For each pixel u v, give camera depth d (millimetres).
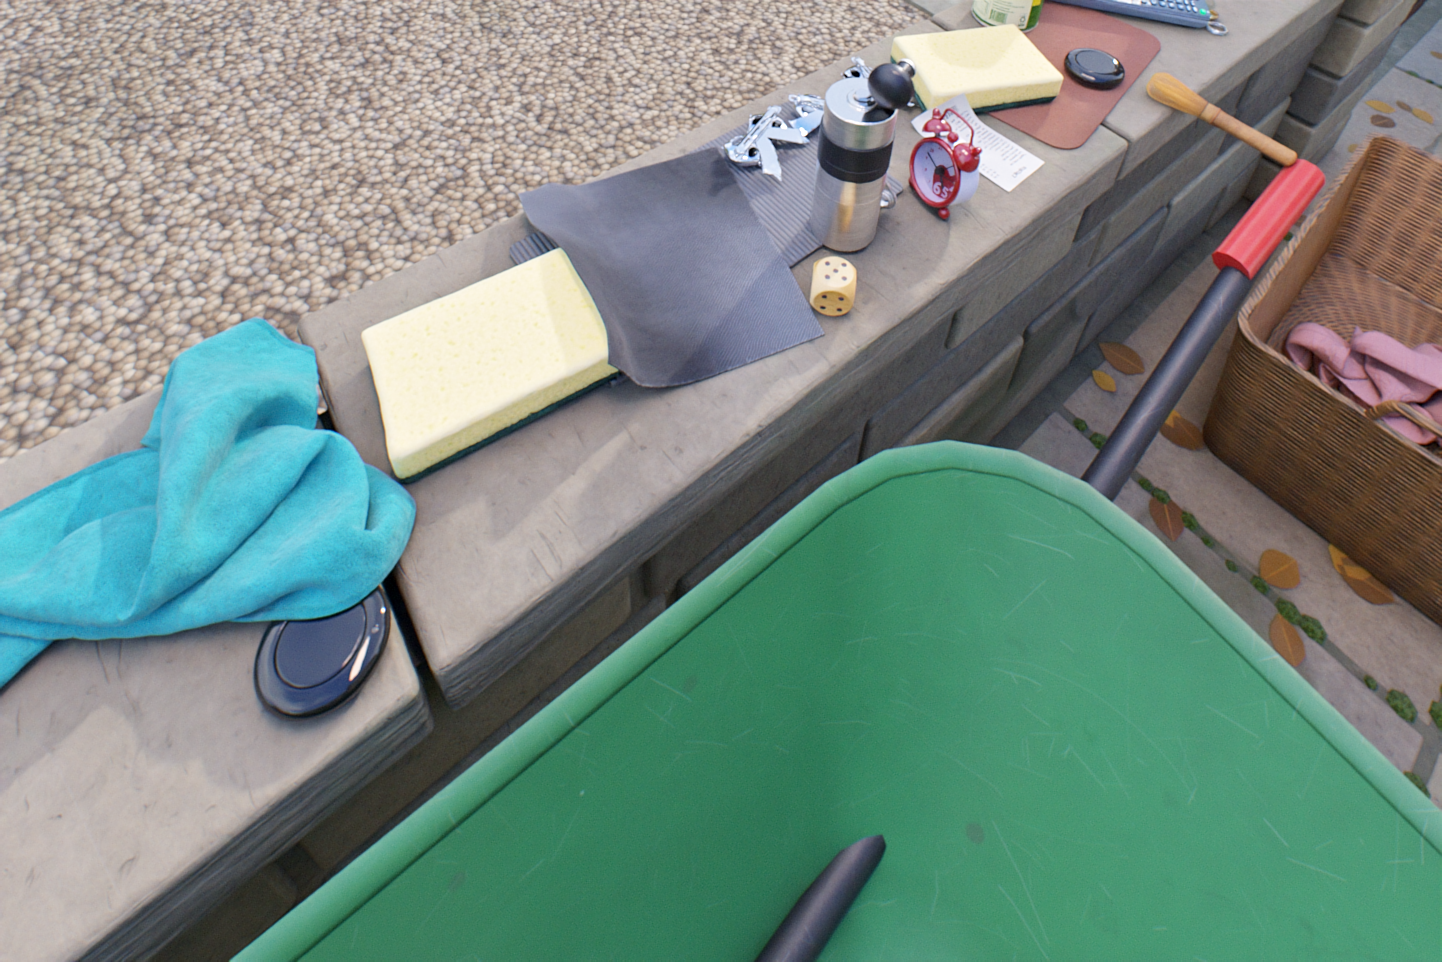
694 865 426
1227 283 707
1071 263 941
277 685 381
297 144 1342
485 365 501
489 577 436
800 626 455
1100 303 1114
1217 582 965
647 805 405
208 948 431
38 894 334
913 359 734
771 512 677
